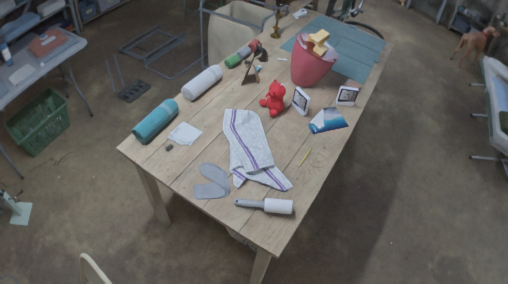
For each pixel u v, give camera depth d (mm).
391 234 1960
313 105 1519
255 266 1354
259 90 1561
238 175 1191
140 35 3232
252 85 1583
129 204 1976
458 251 1862
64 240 1735
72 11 3144
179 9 3888
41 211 1842
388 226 2000
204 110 1440
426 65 3510
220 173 1207
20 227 1726
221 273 1736
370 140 2524
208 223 1945
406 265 1805
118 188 2047
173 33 3433
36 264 1581
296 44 1447
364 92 1631
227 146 1309
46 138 2171
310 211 2053
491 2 3826
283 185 1192
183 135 1316
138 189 2059
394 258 1841
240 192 1169
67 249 1699
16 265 1537
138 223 1894
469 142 2640
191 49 3212
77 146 2254
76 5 3139
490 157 2531
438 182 2279
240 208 1124
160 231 1876
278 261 1810
